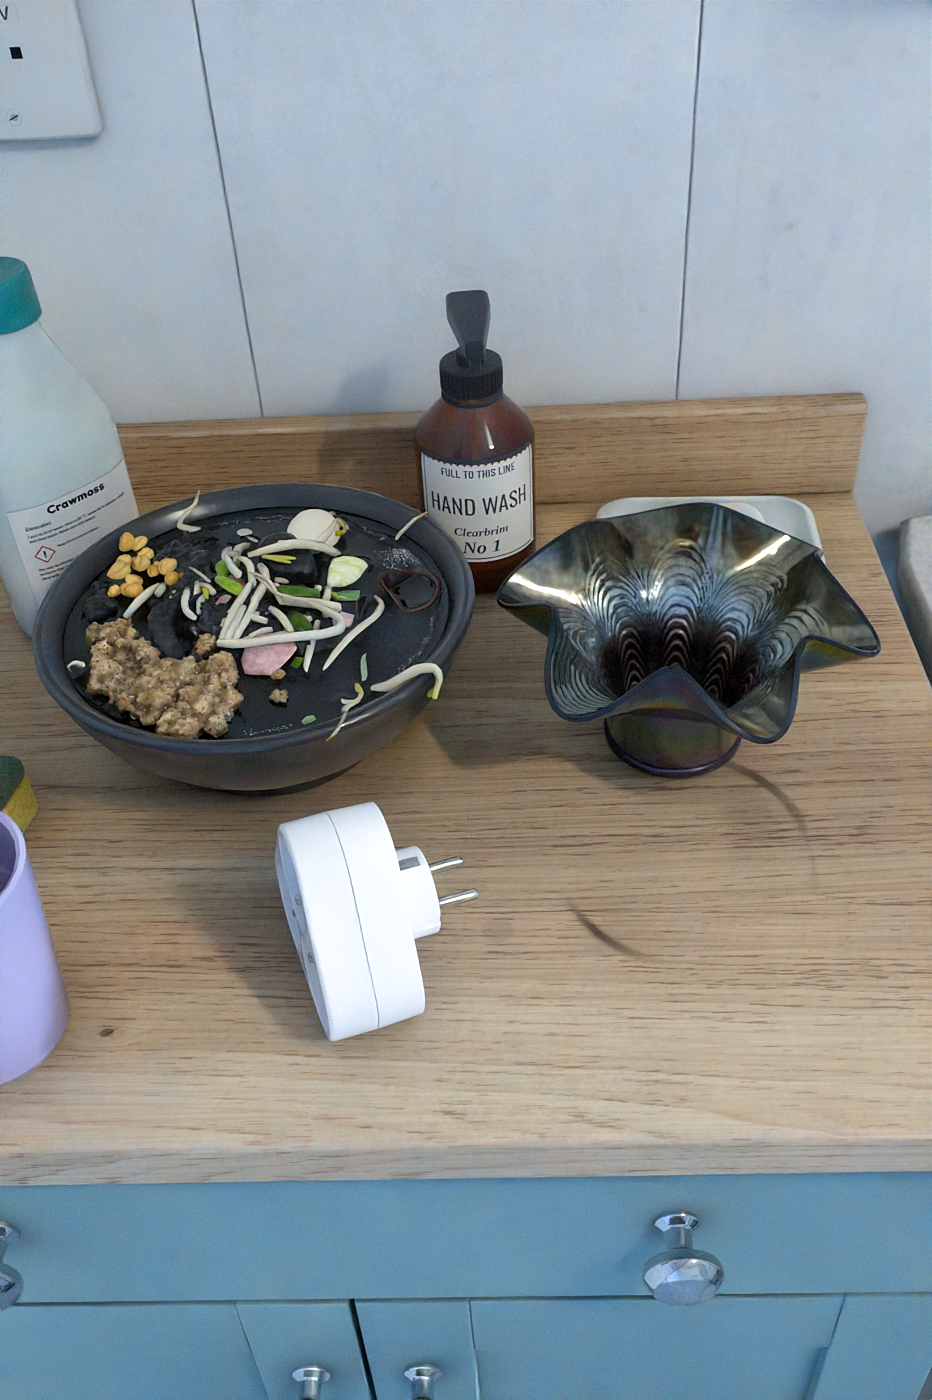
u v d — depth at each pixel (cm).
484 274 73.3
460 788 62.7
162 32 65.2
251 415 79.3
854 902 56.2
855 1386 67.9
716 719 54.0
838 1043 51.0
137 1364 69.1
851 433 77.3
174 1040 52.7
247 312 74.9
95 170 69.7
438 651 58.4
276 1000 53.9
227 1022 53.2
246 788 58.4
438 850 59.7
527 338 75.8
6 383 63.6
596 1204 55.7
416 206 70.8
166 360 77.0
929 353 76.1
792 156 68.8
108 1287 61.5
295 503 69.6
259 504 69.7
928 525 80.5
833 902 56.2
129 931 57.1
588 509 80.2
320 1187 55.1
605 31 65.0
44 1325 64.3
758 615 62.7
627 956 54.7
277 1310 62.9
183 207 71.0
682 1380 69.6
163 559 65.0
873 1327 63.3
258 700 58.1
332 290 74.0
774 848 58.7
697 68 66.2
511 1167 49.7
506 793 62.2
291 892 52.4
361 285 73.8
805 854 58.4
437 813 61.5
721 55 65.6
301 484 69.7
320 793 62.9
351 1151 49.0
